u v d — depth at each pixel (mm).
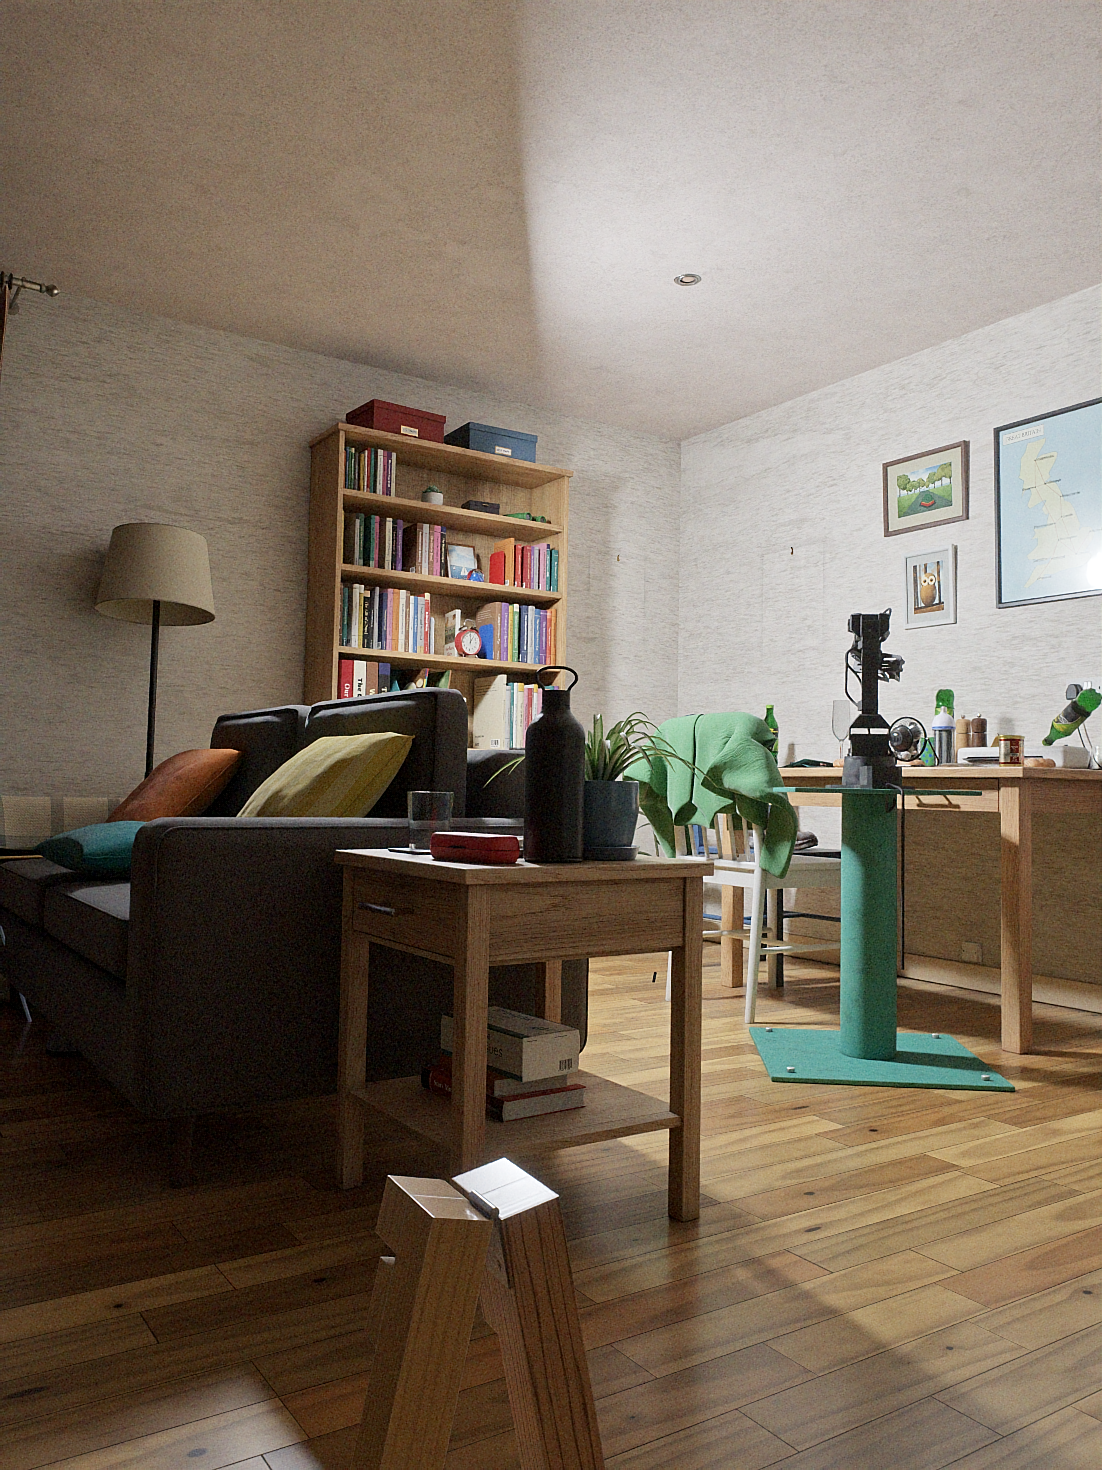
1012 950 2930
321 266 3578
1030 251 3391
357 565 4060
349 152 2930
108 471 3866
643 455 5168
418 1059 2010
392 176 3041
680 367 4372
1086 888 3538
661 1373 1280
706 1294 1483
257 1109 2281
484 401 4707
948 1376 1287
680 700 5215
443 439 4297
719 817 4958
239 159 2974
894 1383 1269
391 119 2781
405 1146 2065
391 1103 1776
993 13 2365
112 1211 1729
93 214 3279
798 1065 2686
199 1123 2181
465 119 2775
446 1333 509
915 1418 1199
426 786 2258
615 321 3954
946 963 3935
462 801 2271
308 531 4259
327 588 4061
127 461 3902
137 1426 1156
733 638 4936
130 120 2808
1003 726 3807
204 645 4027
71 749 3770
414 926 1677
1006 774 2928
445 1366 509
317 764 2259
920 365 4163
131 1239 1625
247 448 4139
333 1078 1923
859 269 3527
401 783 2302
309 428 4275
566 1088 1764
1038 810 2998
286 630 4198
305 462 4262
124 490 3893
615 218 3241
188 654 3995
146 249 3488
